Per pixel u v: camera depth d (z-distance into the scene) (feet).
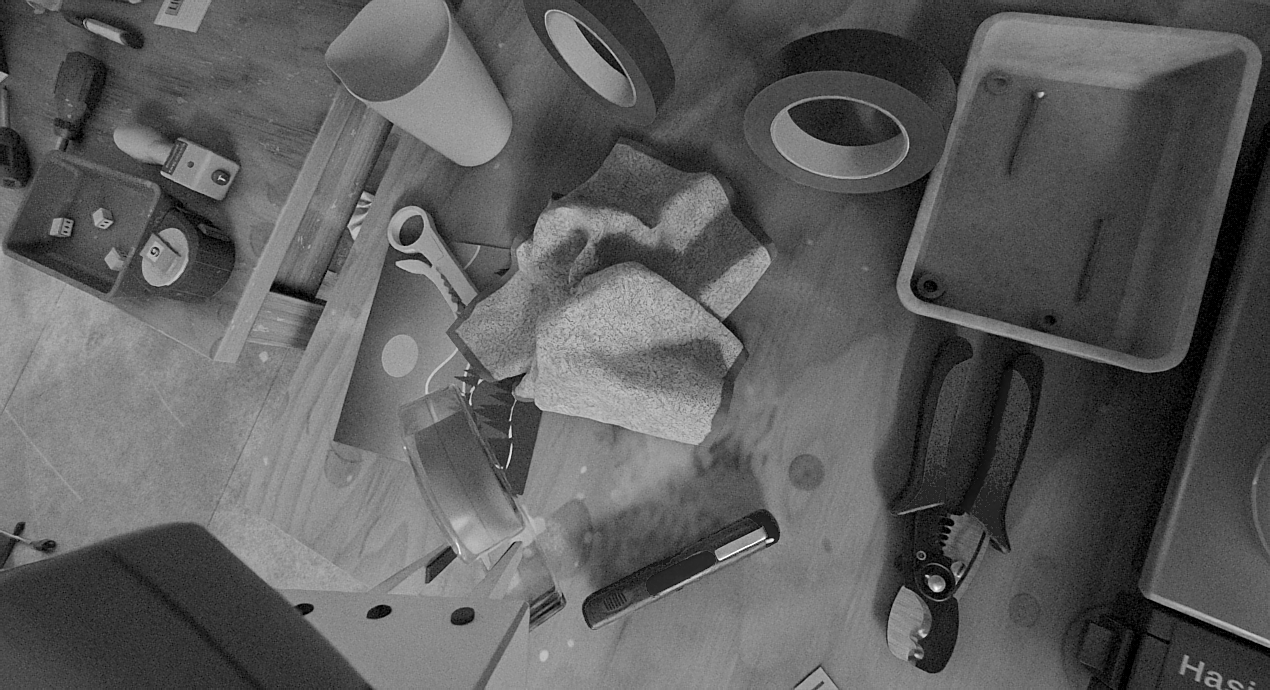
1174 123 0.959
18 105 1.961
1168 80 0.963
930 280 0.996
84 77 1.772
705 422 0.945
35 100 1.938
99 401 5.550
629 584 0.983
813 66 0.775
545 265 1.085
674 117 1.240
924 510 0.926
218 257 1.467
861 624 0.951
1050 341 0.857
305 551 4.555
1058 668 0.867
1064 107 1.014
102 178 1.728
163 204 1.541
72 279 1.545
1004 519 0.883
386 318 1.340
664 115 1.248
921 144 0.851
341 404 1.334
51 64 1.955
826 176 1.059
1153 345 0.853
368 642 0.366
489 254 1.296
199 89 1.708
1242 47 0.865
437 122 1.138
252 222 1.534
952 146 1.049
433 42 1.231
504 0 1.443
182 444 5.142
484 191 1.342
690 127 1.224
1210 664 0.740
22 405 5.852
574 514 1.125
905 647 0.904
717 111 1.214
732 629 1.004
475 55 1.144
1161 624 0.763
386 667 0.338
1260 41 0.958
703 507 1.059
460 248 1.321
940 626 0.888
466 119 1.177
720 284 1.033
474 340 1.206
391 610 0.411
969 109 1.059
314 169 1.558
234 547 4.756
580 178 1.276
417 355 1.295
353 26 1.116
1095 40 0.947
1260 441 0.747
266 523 4.715
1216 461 0.756
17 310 6.184
